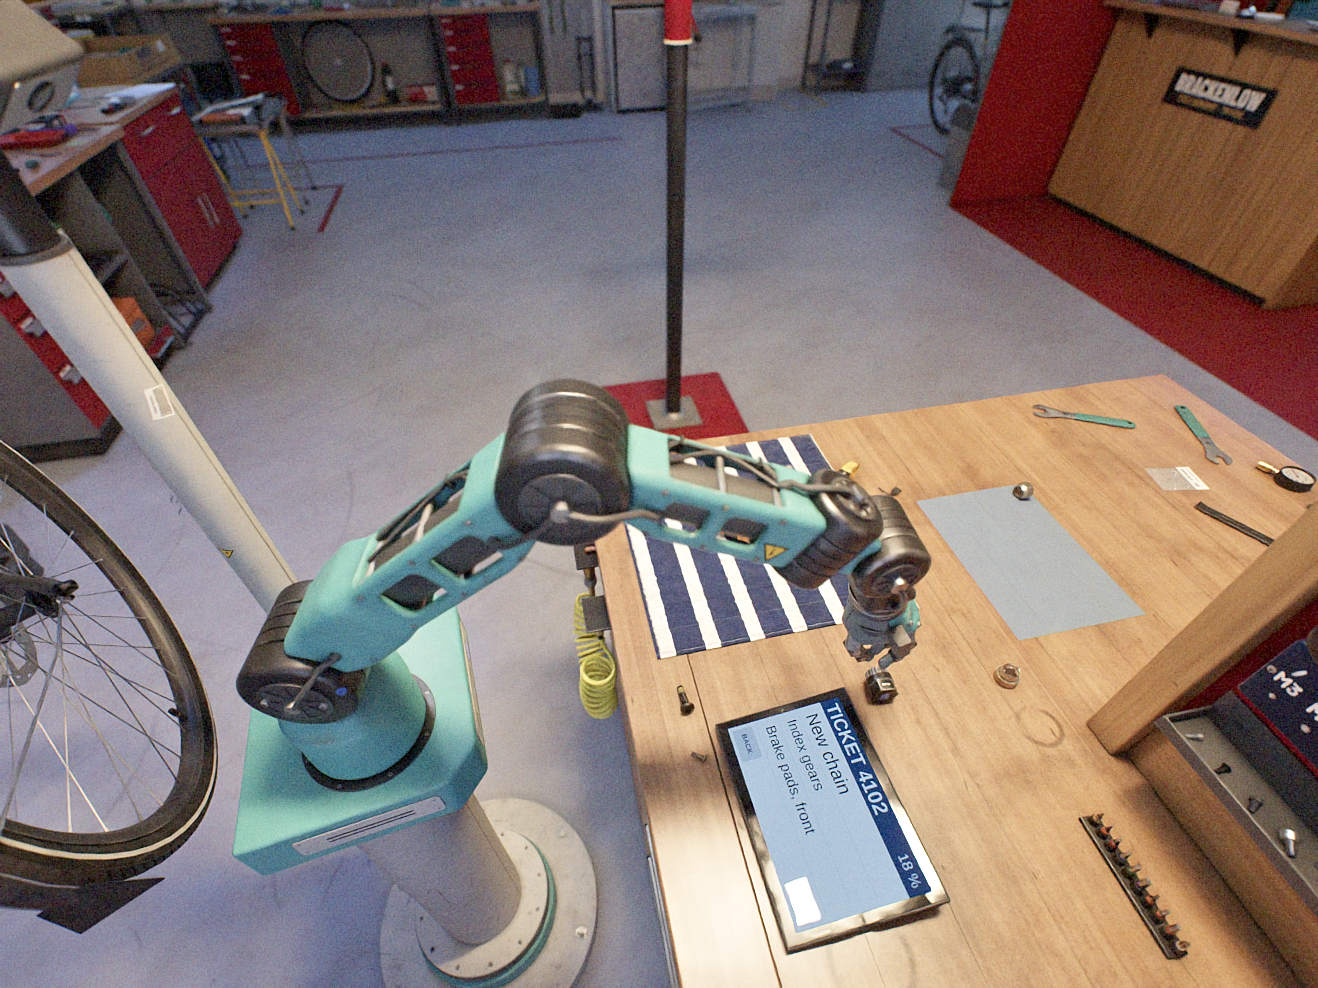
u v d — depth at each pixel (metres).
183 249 3.438
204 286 3.591
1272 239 3.217
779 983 0.617
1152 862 0.687
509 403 2.844
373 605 0.540
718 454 0.508
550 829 1.497
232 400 2.906
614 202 4.678
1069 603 0.935
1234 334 3.145
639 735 0.802
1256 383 2.839
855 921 0.636
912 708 0.820
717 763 0.775
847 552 0.506
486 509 0.461
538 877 1.340
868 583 0.554
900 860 0.667
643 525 0.484
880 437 1.227
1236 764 0.627
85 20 5.313
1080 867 0.684
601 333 3.280
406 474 2.507
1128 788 0.743
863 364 3.020
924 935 0.642
